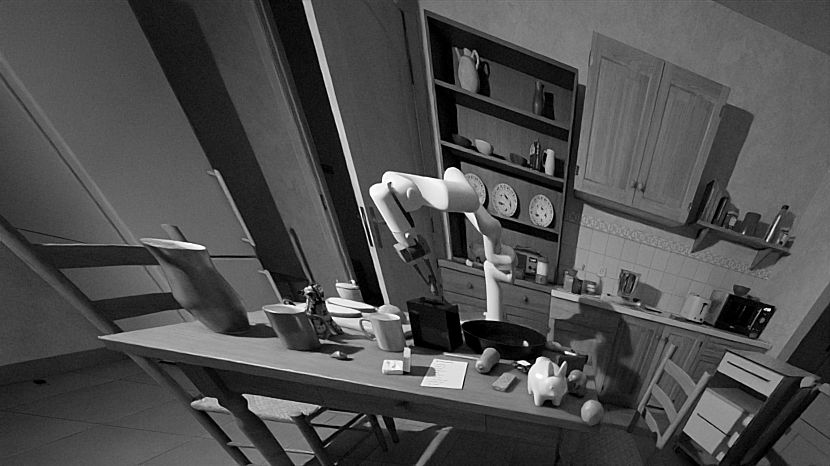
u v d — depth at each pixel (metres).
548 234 2.138
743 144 1.843
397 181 0.809
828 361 2.899
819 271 1.883
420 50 1.575
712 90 1.513
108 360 1.551
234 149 1.824
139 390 1.436
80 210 1.169
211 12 1.486
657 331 2.129
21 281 1.278
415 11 1.490
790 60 1.618
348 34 1.209
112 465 1.080
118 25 1.119
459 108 1.710
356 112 1.310
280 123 1.752
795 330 2.012
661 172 1.728
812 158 1.892
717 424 1.755
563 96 1.684
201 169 1.419
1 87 0.951
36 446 1.074
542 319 2.160
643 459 1.980
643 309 2.204
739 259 2.282
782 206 1.988
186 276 0.588
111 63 1.116
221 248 1.544
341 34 1.178
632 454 1.194
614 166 1.707
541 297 2.054
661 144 1.648
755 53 1.600
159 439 1.223
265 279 1.787
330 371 0.639
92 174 1.110
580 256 2.246
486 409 0.682
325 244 2.174
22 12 0.934
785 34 1.557
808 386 1.394
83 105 1.069
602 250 2.221
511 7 1.489
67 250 0.651
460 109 1.713
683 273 2.338
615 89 1.506
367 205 1.452
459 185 0.940
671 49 1.586
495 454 1.656
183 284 0.592
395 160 1.613
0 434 1.081
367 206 1.453
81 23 1.040
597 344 2.193
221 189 1.508
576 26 1.531
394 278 1.767
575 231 2.136
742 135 1.816
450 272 1.938
